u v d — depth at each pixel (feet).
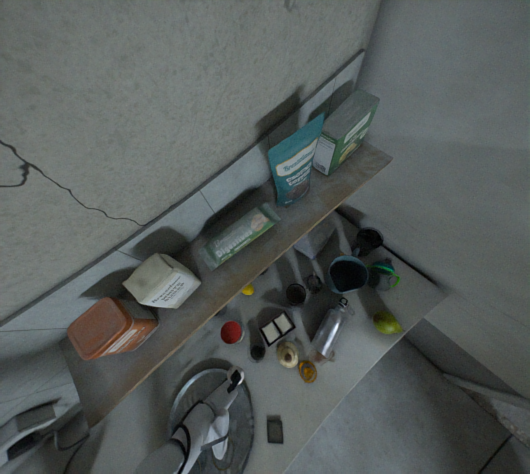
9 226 1.138
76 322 1.511
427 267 3.033
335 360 2.893
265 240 1.929
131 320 1.512
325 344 2.771
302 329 3.053
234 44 1.195
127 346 1.645
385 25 1.749
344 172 2.054
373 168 2.025
